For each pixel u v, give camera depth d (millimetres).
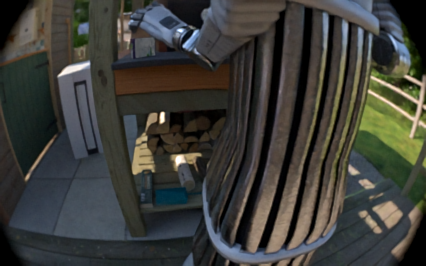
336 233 1031
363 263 762
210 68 391
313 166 269
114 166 788
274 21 185
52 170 1446
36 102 1518
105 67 607
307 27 199
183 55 677
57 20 1609
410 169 1522
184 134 1435
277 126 239
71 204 1156
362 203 1220
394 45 215
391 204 1134
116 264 842
